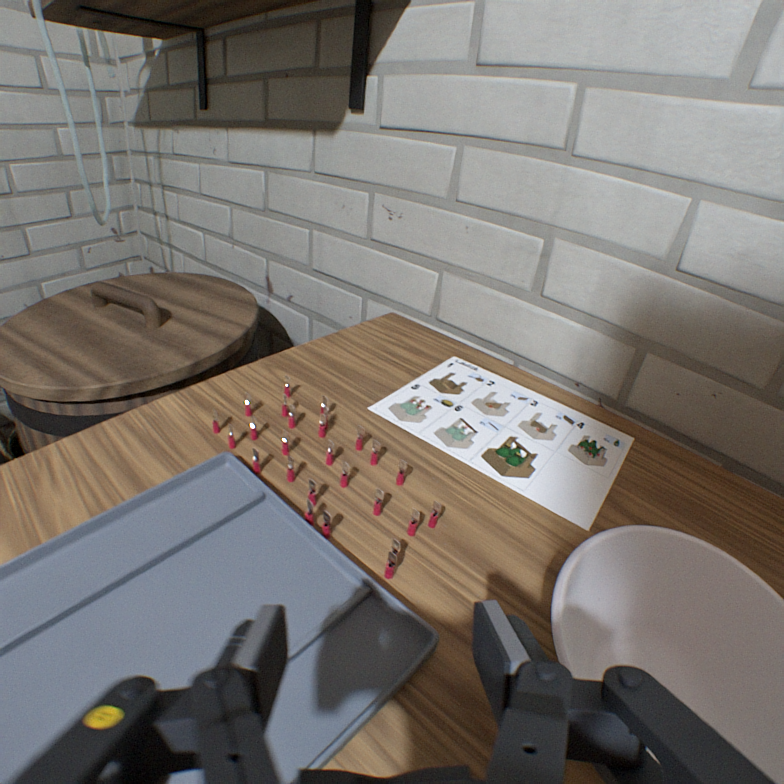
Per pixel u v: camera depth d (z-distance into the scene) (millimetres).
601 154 358
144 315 556
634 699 80
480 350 536
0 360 467
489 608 128
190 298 656
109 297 576
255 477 297
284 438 336
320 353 479
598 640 218
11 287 957
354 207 585
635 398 425
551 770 60
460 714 194
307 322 758
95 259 1093
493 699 108
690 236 336
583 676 193
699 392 378
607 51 317
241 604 230
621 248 383
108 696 81
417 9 408
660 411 411
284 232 708
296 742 174
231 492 298
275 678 115
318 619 228
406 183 514
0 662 181
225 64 650
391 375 453
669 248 352
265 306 829
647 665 208
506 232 455
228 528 272
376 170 535
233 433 332
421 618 237
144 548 251
